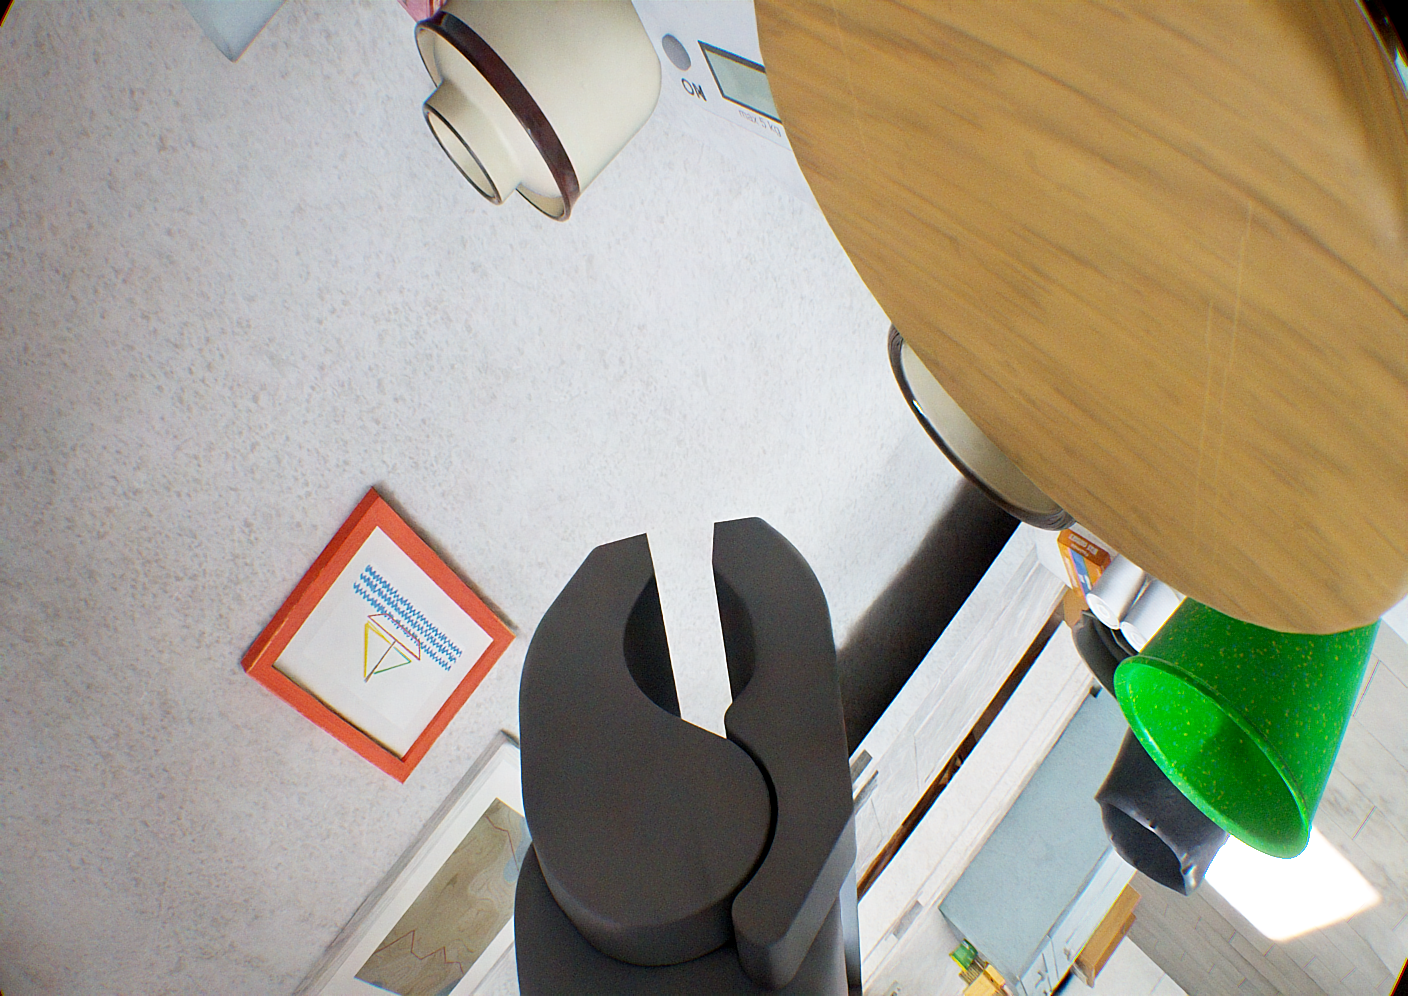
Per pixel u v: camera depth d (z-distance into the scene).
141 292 0.804
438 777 1.348
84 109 0.690
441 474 1.134
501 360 1.121
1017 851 3.229
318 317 0.945
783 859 0.178
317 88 0.840
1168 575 0.132
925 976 3.624
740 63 0.436
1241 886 3.571
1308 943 3.272
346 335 0.975
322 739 1.178
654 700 0.256
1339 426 0.081
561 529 1.302
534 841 0.190
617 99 0.512
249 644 1.048
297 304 0.923
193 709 1.028
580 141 0.509
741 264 1.308
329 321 0.955
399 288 0.993
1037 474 0.146
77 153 0.703
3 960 0.921
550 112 0.492
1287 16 0.059
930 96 0.103
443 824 1.366
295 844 1.218
